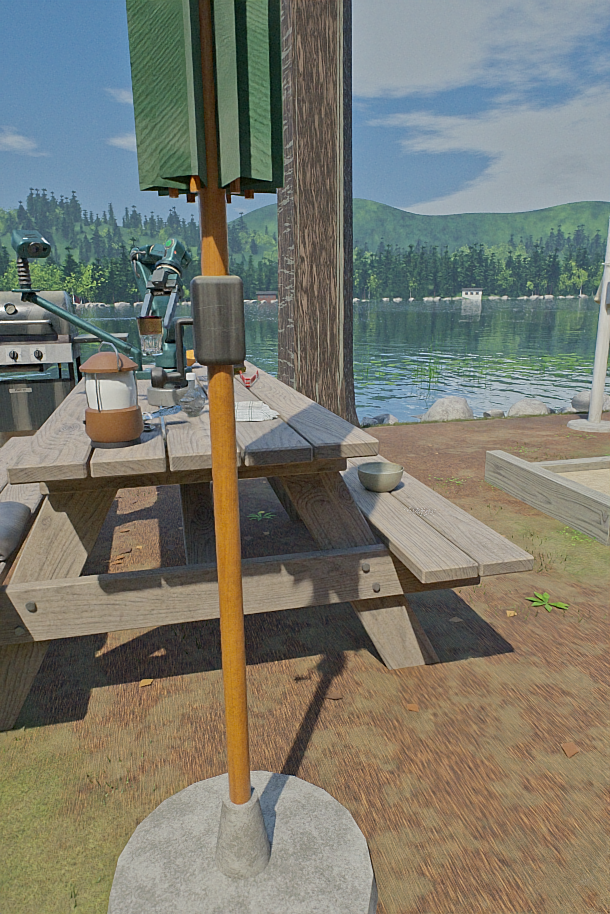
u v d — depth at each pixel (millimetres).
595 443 4379
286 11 3552
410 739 1476
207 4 748
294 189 3718
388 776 1363
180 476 1439
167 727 1531
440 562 1432
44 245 1668
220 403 870
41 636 1455
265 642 1904
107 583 1461
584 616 2028
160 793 1326
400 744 1460
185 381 1775
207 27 754
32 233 1675
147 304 1552
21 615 1432
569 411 6247
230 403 876
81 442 1313
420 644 1757
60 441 1326
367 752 1436
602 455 4050
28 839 1218
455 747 1448
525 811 1265
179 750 1452
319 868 1078
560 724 1519
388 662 1747
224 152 768
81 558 1470
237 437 1350
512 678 1705
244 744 1019
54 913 1069
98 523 1459
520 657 1804
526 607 2092
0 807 1296
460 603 2127
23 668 1504
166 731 1517
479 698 1623
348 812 1210
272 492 3384
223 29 724
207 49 759
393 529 1641
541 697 1623
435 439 4580
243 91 747
